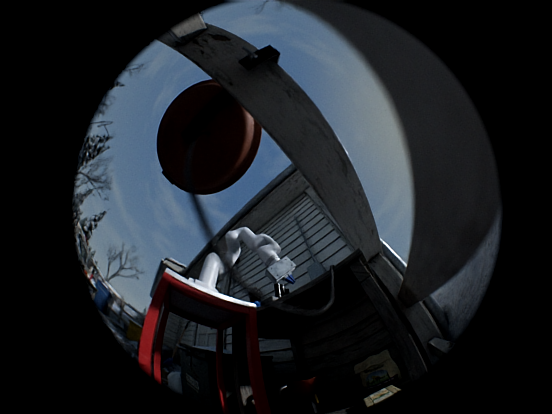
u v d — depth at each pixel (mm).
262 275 1224
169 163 270
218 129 266
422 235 91
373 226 461
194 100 207
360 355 284
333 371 274
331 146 297
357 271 300
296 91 222
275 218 1911
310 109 248
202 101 216
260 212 1905
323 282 347
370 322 407
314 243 1097
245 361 255
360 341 357
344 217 406
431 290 90
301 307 418
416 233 103
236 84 190
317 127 271
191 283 248
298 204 1751
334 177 337
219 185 385
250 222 1948
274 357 494
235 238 692
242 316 310
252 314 297
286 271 548
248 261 1596
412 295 184
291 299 366
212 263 486
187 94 196
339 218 404
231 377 191
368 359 195
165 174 304
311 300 399
